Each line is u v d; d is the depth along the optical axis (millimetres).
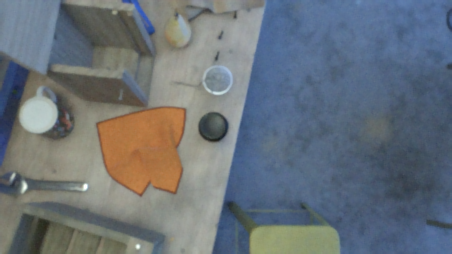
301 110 1808
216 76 828
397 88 1828
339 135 1789
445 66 1847
